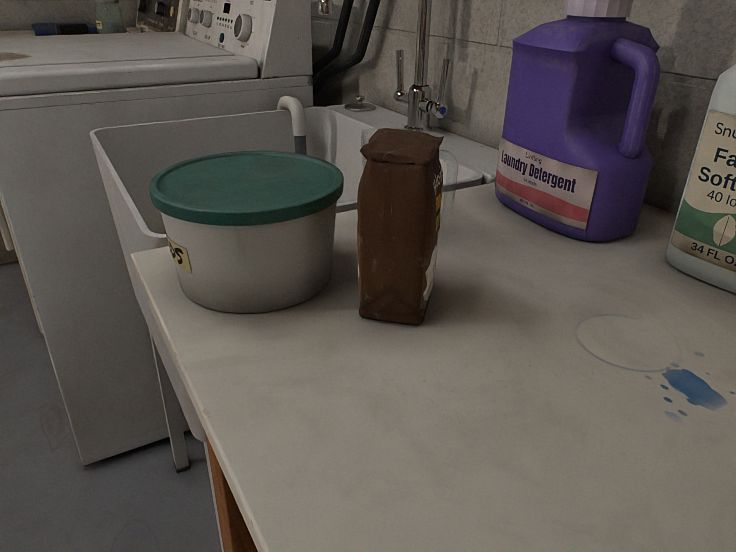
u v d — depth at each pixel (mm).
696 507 317
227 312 491
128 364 1359
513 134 680
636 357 442
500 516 310
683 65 668
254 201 458
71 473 1420
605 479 334
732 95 489
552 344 456
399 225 430
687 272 563
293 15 1212
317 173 524
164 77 1136
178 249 477
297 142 1200
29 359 1831
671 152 705
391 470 338
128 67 1100
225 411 381
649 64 551
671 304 514
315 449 352
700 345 458
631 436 366
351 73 1356
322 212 479
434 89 1091
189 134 1131
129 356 1352
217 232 446
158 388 1428
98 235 1200
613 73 598
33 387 1709
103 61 1149
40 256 1159
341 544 293
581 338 464
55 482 1395
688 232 552
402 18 1130
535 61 622
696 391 406
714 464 346
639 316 495
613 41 580
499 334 467
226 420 373
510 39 894
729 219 515
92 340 1289
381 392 400
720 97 502
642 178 606
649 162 601
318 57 1489
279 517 307
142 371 1386
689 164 688
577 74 579
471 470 339
